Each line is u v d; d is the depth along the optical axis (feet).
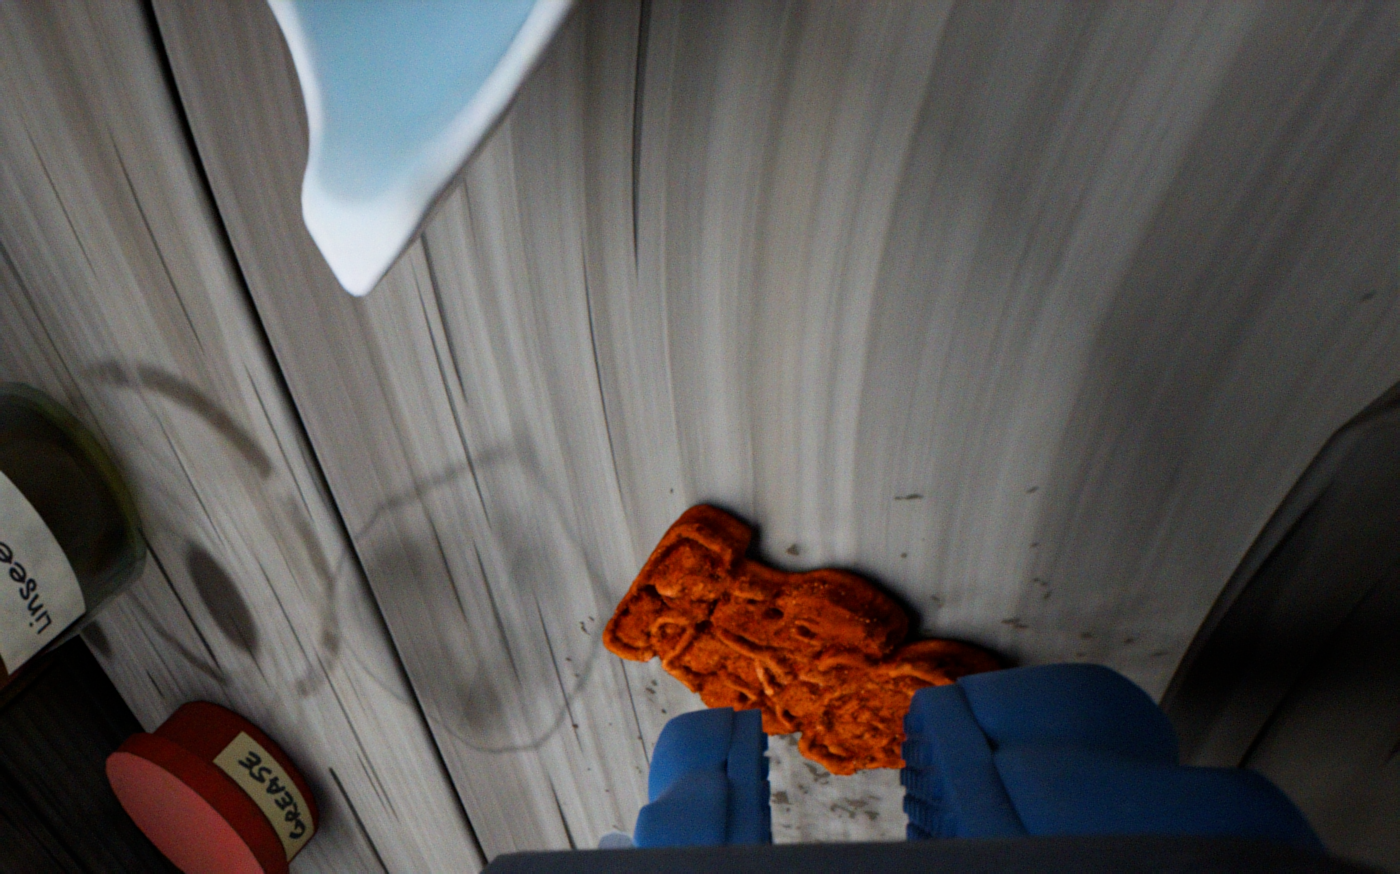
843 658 0.492
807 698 0.521
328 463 0.666
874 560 0.472
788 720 0.541
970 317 0.403
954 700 0.364
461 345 0.528
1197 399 0.398
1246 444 0.403
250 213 0.564
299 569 0.784
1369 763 0.395
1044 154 0.378
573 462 0.533
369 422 0.613
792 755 0.585
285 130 0.518
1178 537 0.424
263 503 0.752
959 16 0.372
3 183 0.700
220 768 1.030
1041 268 0.390
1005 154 0.380
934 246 0.396
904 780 0.398
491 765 0.805
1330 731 0.390
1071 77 0.370
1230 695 0.390
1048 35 0.368
